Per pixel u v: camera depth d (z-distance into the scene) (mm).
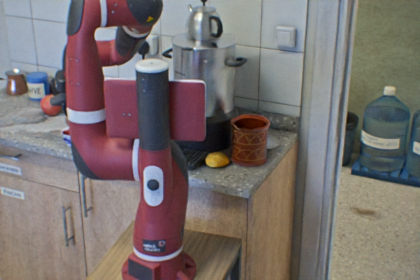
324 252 2549
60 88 2068
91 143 1718
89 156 1724
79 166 1752
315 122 2340
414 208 3671
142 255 1746
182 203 1731
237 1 2291
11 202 2506
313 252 2556
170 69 2513
